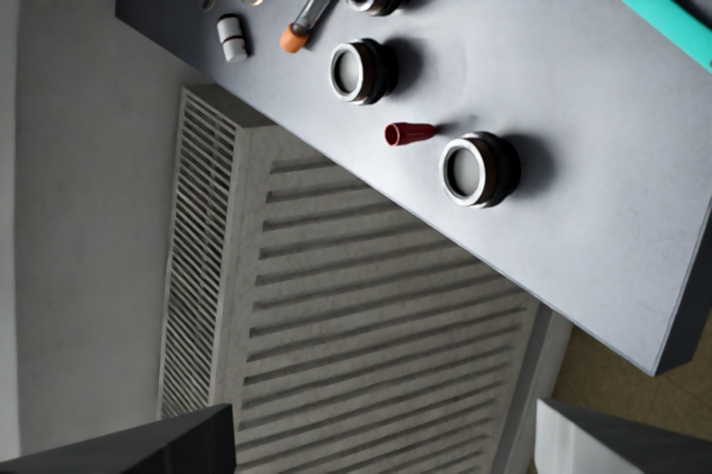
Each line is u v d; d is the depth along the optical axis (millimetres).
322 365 1146
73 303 1100
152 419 1259
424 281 1188
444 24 563
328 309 1107
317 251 1054
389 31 606
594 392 1477
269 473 1178
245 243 987
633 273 475
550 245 520
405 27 592
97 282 1108
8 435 966
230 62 754
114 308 1140
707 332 1285
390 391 1249
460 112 563
